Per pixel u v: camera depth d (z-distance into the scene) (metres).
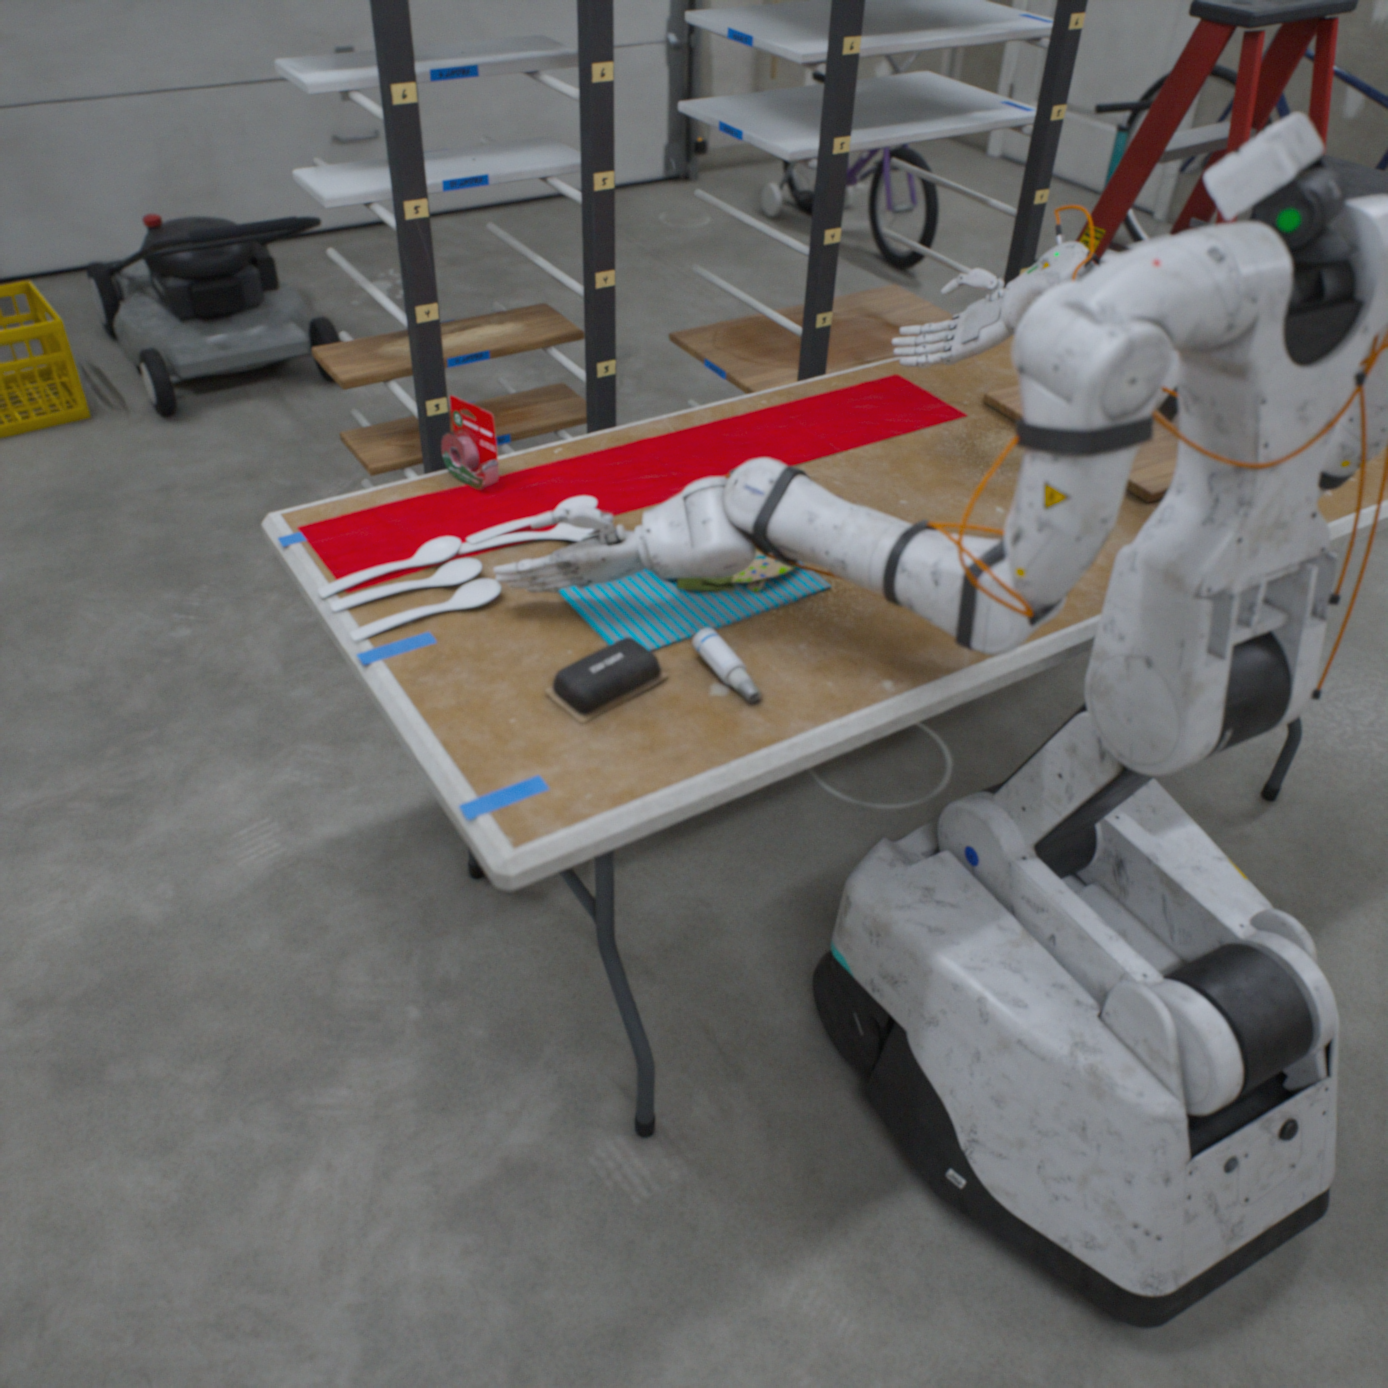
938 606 1.257
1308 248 1.102
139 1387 1.506
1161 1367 1.565
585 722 1.357
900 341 1.738
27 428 3.360
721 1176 1.747
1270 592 1.337
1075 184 5.434
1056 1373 1.555
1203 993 1.449
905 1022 1.659
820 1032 1.941
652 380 3.755
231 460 3.286
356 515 1.675
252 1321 1.571
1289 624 1.328
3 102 3.891
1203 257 1.048
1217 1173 1.490
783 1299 1.616
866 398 2.008
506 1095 1.835
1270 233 1.082
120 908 2.087
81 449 3.305
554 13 4.647
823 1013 1.908
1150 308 1.029
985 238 4.857
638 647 1.405
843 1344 1.574
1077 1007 1.528
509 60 1.912
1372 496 1.814
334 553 1.600
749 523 1.361
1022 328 1.084
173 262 3.451
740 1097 1.846
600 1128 1.798
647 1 4.811
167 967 1.995
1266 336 1.101
